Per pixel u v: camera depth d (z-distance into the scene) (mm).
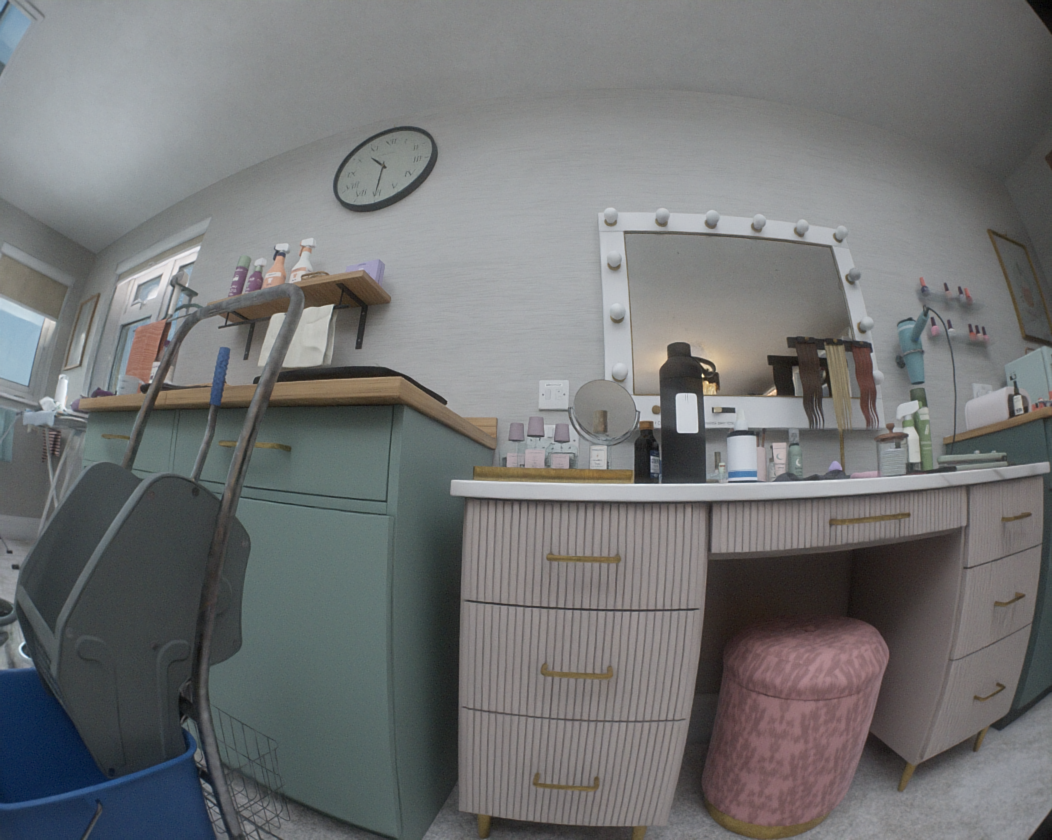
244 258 1426
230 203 1740
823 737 464
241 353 1487
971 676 379
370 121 1612
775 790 473
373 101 1489
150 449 749
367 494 618
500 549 637
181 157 1557
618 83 1375
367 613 563
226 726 569
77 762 225
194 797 247
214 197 1800
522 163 1396
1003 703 313
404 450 633
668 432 761
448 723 765
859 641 535
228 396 665
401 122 1581
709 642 946
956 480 477
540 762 553
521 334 1263
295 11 926
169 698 292
